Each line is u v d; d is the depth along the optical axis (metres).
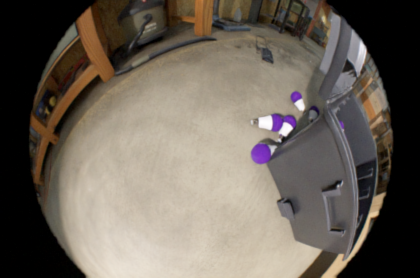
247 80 0.472
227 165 0.341
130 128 0.363
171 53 0.536
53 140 0.246
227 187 0.320
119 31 0.497
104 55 0.315
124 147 0.338
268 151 0.297
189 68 0.481
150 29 0.463
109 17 0.258
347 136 0.314
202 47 0.568
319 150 0.146
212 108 0.405
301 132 0.201
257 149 0.305
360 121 0.203
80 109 0.389
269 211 0.297
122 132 0.356
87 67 0.299
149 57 0.488
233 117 0.397
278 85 0.485
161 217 0.277
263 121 0.358
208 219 0.286
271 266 0.213
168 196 0.301
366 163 0.175
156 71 0.471
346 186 0.087
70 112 0.381
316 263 0.161
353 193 0.063
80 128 0.348
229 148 0.359
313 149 0.160
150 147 0.345
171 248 0.242
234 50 0.576
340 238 0.062
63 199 0.192
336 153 0.110
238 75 0.480
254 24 0.996
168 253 0.233
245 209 0.299
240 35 0.711
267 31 0.935
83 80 0.305
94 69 0.326
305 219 0.198
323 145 0.135
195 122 0.382
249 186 0.323
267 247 0.250
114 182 0.294
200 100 0.414
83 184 0.265
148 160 0.331
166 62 0.499
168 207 0.290
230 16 1.017
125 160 0.324
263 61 0.558
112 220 0.245
